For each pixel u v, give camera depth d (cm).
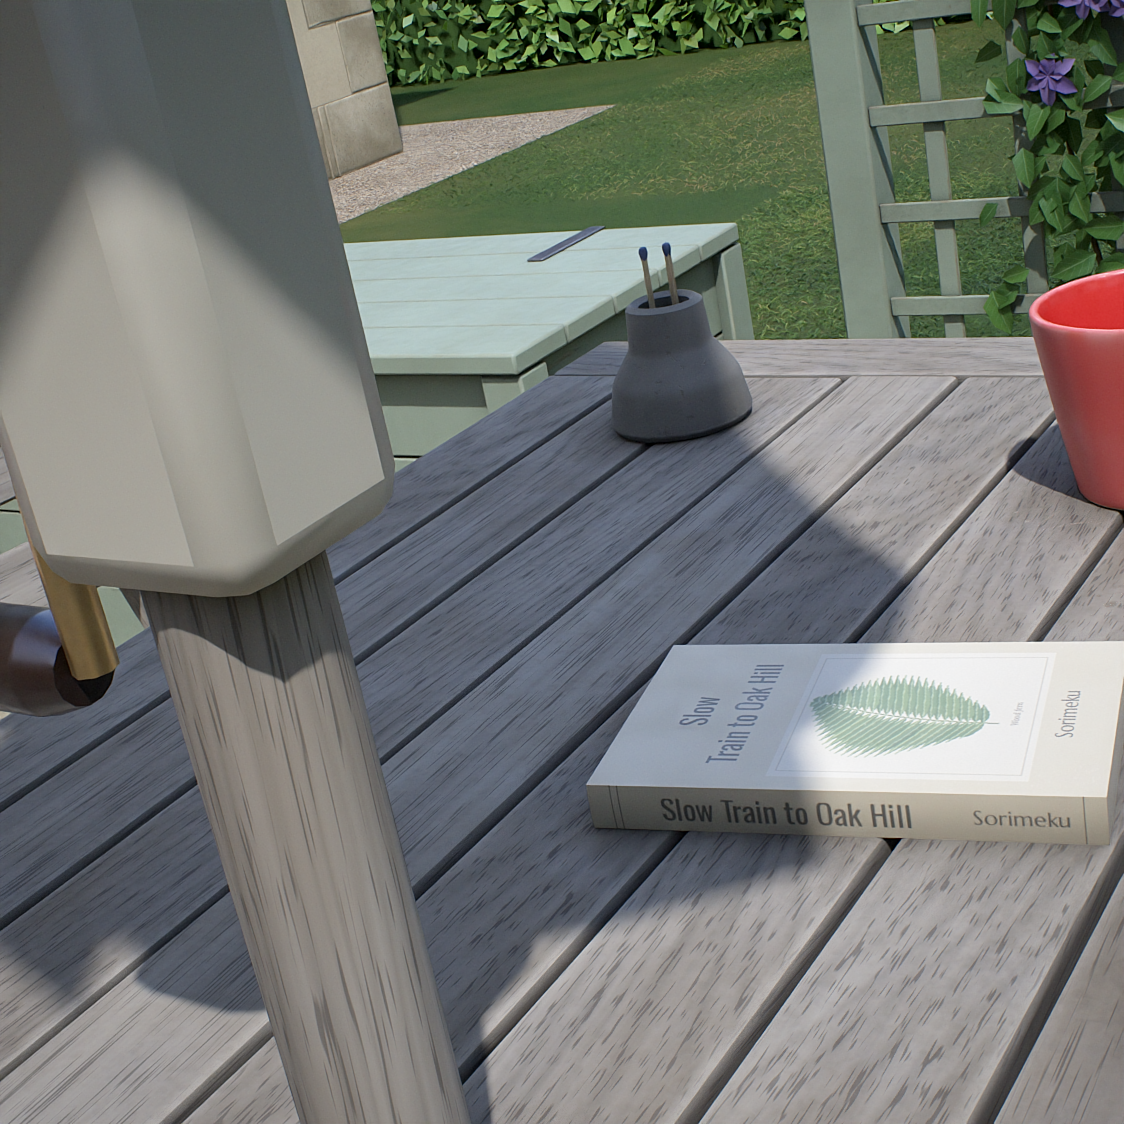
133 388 33.6
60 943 65.6
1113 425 81.0
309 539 36.1
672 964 57.0
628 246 246.1
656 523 93.8
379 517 102.6
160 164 32.0
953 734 63.5
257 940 40.8
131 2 31.1
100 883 69.2
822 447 99.6
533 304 224.8
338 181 718.3
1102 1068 48.9
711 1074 51.9
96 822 73.9
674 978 56.3
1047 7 216.6
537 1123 51.1
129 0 31.1
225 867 40.7
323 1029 41.1
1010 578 79.1
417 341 218.2
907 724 64.8
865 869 60.4
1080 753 60.7
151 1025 59.3
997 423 98.1
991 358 108.8
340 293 36.2
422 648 84.4
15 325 34.7
